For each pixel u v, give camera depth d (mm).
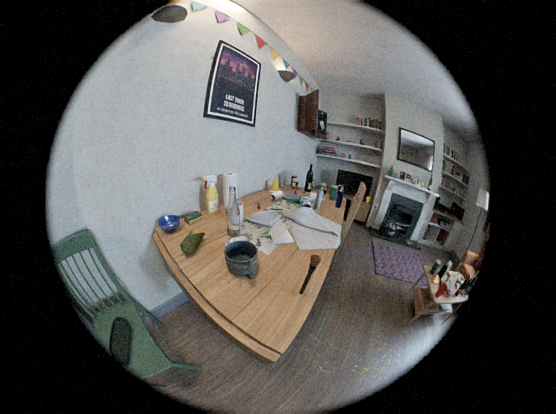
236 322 235
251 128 975
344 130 2276
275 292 337
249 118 907
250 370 340
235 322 234
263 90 926
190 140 619
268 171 1341
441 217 1229
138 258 473
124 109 257
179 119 520
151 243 546
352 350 394
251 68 714
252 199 1058
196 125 614
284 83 1118
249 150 1034
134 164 403
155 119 415
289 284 366
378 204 1978
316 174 2903
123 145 326
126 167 370
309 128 1467
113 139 270
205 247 492
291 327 230
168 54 258
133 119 320
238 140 909
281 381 257
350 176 2296
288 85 1187
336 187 1131
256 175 1199
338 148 2467
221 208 856
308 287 353
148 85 293
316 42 741
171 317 584
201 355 378
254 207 915
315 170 2880
